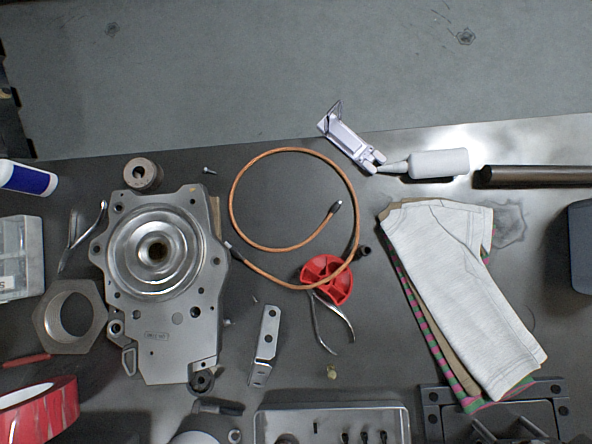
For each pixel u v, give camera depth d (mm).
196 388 383
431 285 388
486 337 376
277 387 391
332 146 432
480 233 394
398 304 399
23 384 405
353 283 405
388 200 418
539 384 368
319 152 432
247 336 401
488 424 364
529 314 390
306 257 412
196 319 337
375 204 418
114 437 377
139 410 394
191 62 1365
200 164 437
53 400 331
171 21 1398
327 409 364
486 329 377
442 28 1336
